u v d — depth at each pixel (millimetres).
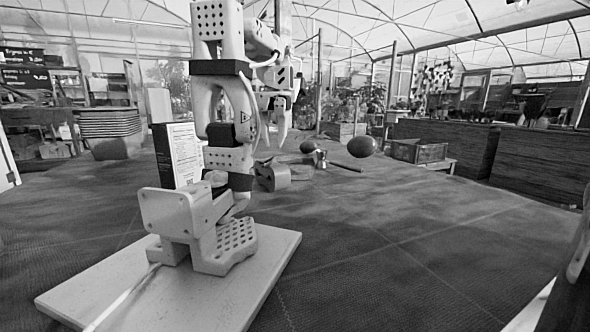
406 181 497
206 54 233
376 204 381
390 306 188
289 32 1708
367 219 331
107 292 183
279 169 415
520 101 6142
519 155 2509
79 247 258
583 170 2072
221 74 228
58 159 2876
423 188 456
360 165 624
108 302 174
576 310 109
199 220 194
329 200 395
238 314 167
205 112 252
